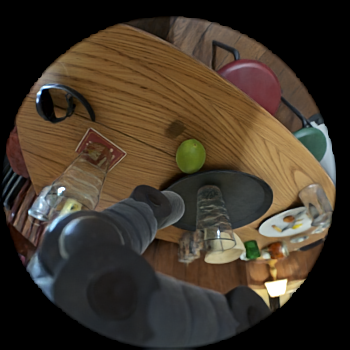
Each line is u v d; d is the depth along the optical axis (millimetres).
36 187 473
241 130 268
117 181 413
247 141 285
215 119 257
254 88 437
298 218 504
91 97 238
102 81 217
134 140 304
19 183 938
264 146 290
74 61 191
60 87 203
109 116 265
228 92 220
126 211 59
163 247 1265
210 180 375
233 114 247
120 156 338
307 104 810
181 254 673
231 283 1354
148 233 62
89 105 244
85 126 283
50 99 228
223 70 418
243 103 230
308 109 835
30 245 592
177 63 195
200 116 255
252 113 241
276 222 534
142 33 166
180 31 625
